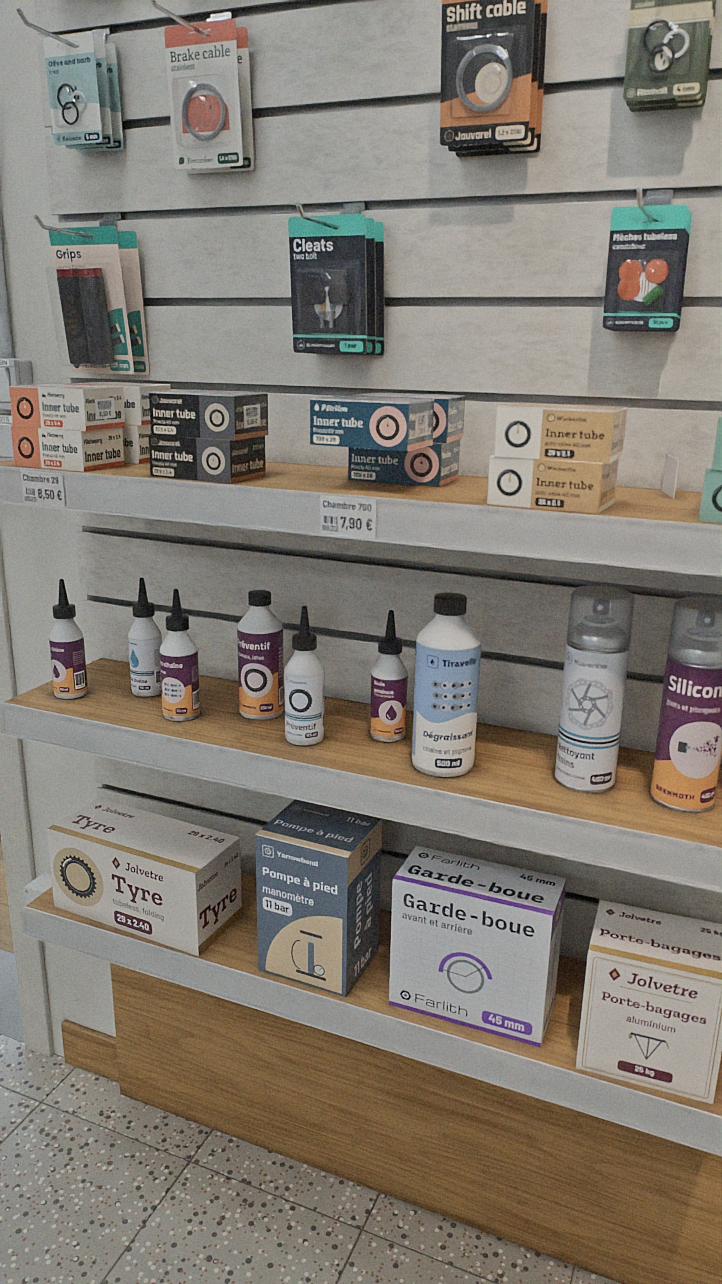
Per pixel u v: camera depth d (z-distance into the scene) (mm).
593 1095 1005
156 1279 1311
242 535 1218
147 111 1107
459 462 1076
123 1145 1527
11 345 1304
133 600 1317
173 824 1265
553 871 1175
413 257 1032
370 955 1178
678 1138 976
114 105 1109
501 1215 1365
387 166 1016
